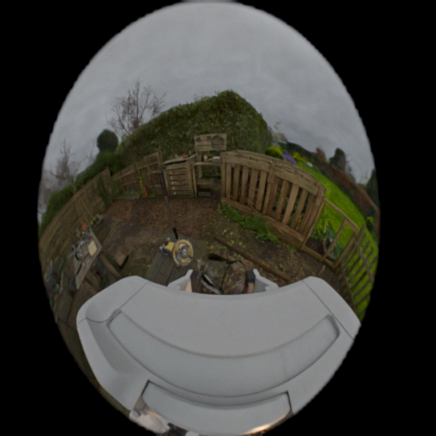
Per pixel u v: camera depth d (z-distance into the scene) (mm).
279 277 1077
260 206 1637
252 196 1675
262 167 1301
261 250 1451
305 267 1033
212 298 58
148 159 2413
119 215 2691
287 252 1322
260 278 82
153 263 1407
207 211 2331
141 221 2260
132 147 3621
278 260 1266
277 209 1412
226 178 1898
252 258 1311
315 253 1029
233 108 2472
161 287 66
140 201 3228
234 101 2258
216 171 3738
